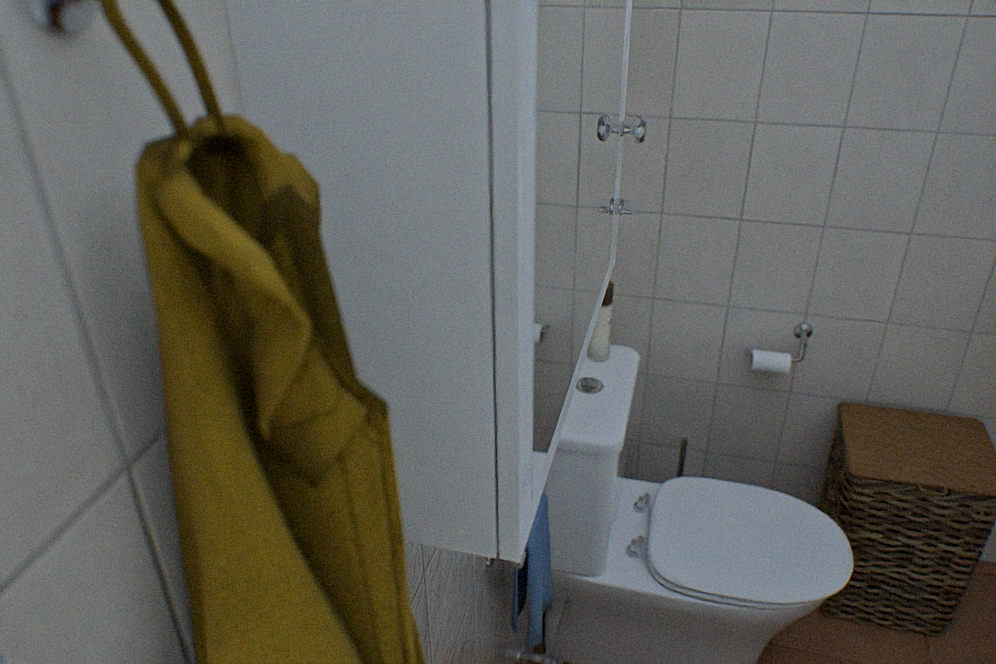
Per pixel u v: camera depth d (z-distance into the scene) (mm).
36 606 380
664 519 1863
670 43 1860
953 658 2045
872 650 2071
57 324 372
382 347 564
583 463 1611
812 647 2082
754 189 1975
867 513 1963
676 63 1878
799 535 1809
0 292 339
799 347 2151
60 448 383
